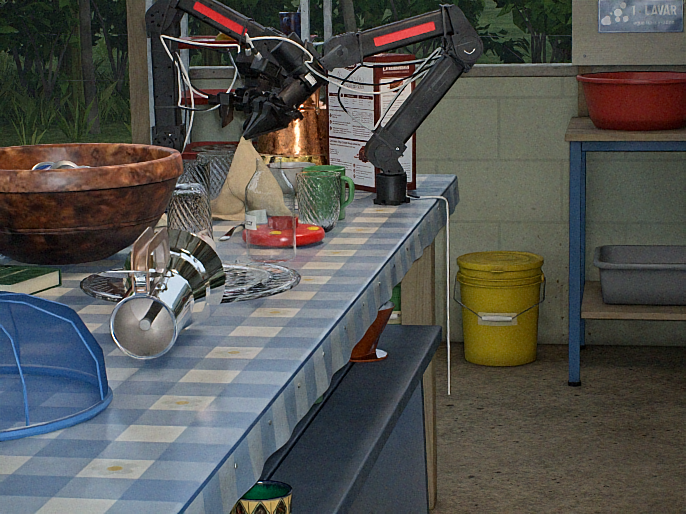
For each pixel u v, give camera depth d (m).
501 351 5.053
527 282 5.029
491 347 5.057
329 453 2.673
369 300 2.472
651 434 4.308
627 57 5.125
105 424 1.719
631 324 5.296
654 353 5.199
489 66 5.230
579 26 5.133
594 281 5.235
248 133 3.177
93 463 1.584
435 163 5.315
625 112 4.695
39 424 1.724
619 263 4.816
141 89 5.435
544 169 5.258
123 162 2.877
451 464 4.081
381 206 3.250
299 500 2.439
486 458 4.126
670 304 4.839
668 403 4.607
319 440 2.748
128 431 1.692
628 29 5.107
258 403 1.791
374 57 3.378
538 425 4.412
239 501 2.247
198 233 2.668
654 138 4.635
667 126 4.717
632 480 3.928
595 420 4.450
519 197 5.287
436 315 5.401
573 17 5.132
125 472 1.553
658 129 4.714
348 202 3.055
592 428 4.374
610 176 5.227
